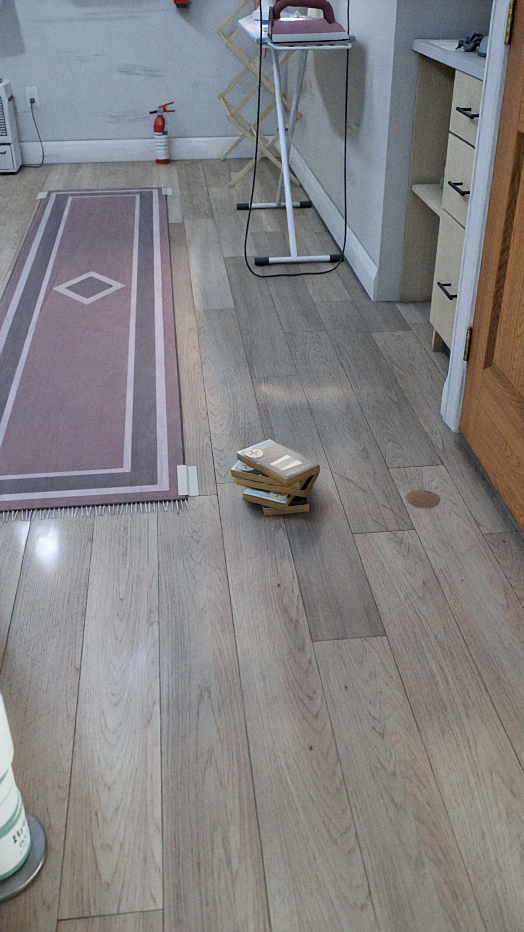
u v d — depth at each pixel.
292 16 3.752
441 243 2.672
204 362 2.828
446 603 1.810
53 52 4.981
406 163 3.031
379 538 2.005
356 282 3.468
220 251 3.812
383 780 1.433
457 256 2.532
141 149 5.297
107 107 5.165
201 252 3.801
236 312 3.200
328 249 3.831
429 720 1.541
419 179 3.045
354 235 3.586
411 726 1.530
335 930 1.218
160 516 2.084
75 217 4.256
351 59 3.454
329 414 2.520
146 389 2.650
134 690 1.605
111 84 5.102
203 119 5.260
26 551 1.968
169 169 5.137
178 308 3.236
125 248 3.835
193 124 5.268
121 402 2.577
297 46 3.170
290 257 3.654
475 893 1.264
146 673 1.642
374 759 1.469
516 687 1.608
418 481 2.211
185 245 3.888
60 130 5.203
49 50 4.973
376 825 1.361
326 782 1.430
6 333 3.025
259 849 1.326
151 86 5.132
